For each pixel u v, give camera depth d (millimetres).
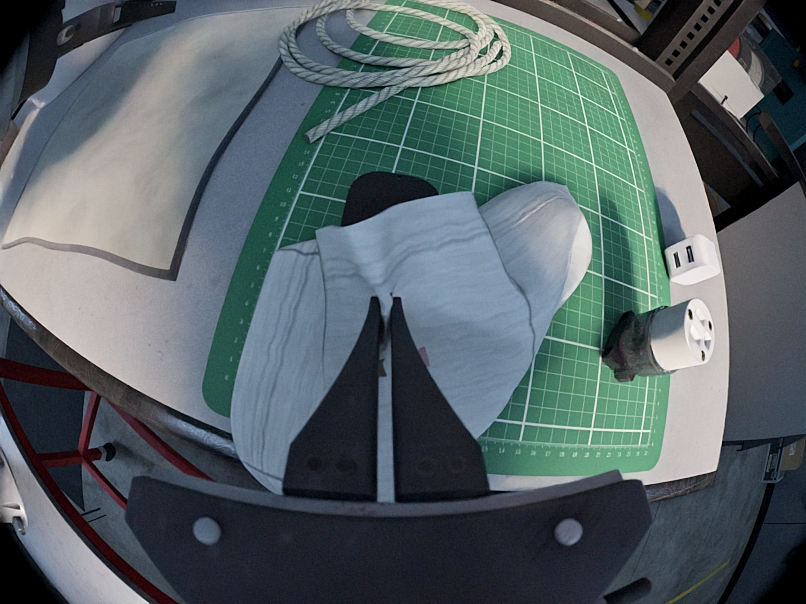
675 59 277
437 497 60
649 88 318
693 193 261
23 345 640
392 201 184
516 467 157
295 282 160
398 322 111
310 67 207
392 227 119
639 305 198
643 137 265
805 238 299
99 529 549
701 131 500
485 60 223
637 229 217
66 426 639
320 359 152
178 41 212
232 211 173
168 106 186
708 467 177
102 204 157
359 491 58
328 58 220
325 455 64
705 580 783
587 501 51
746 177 521
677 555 847
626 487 53
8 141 123
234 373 148
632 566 825
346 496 59
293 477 58
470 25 263
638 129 268
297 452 64
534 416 166
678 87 368
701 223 249
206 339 153
